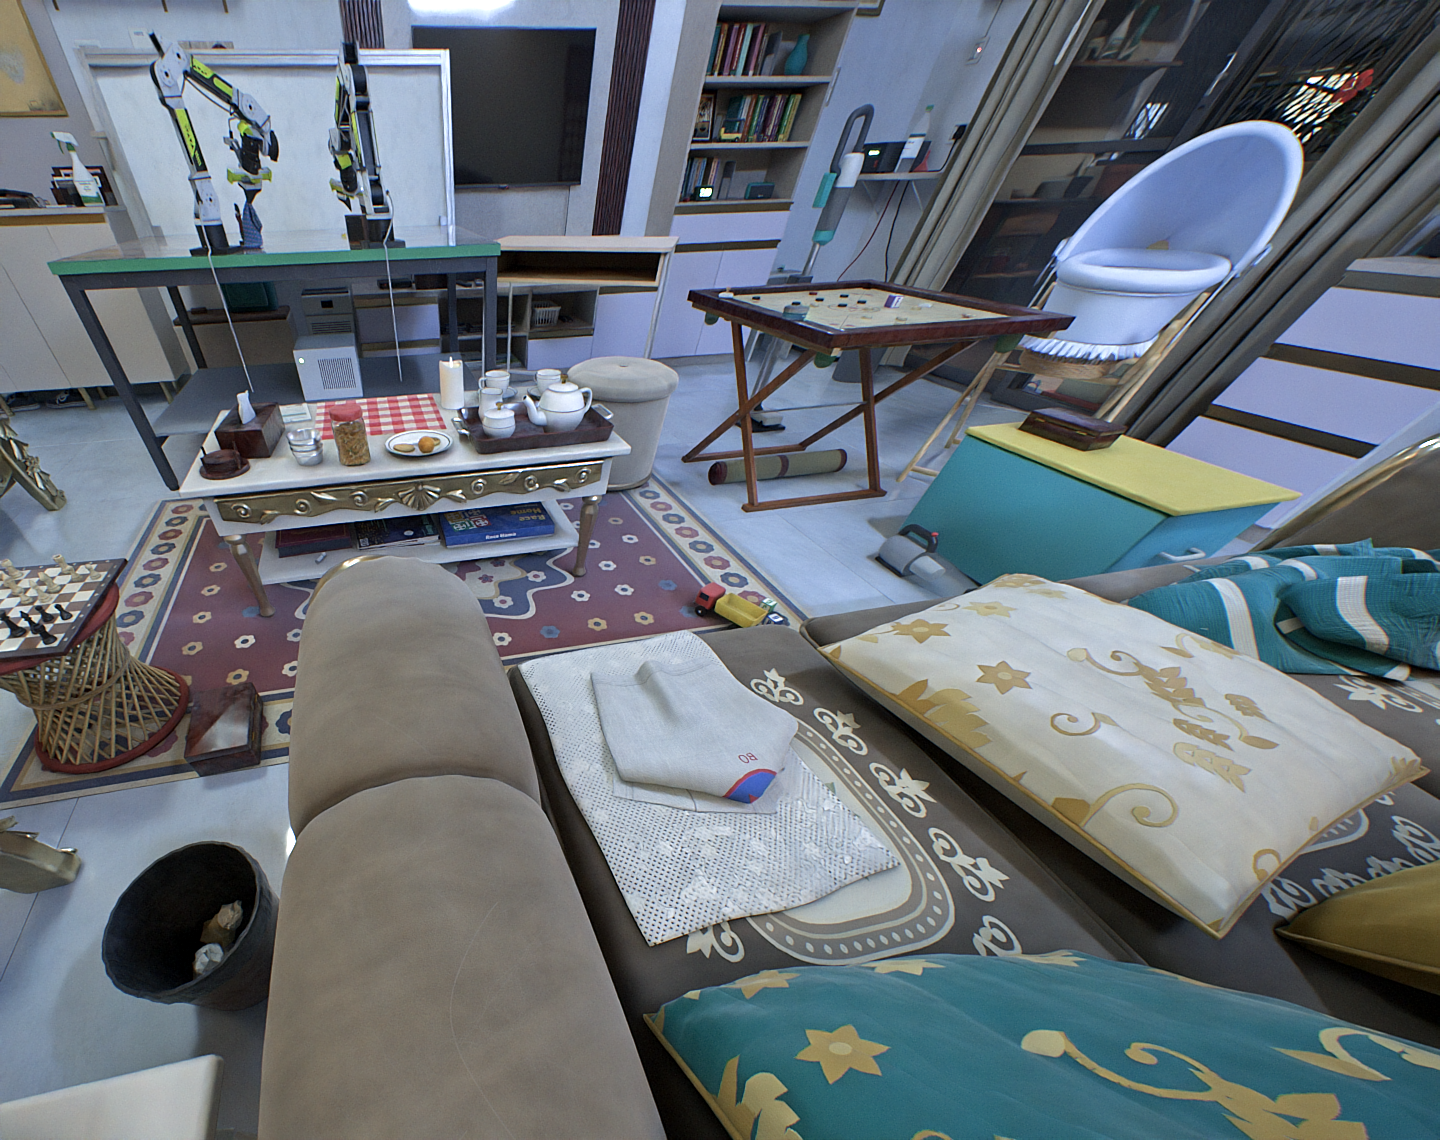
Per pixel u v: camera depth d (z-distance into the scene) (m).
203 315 2.810
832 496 1.990
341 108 1.618
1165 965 0.430
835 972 0.334
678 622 1.475
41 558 1.809
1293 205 1.764
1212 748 0.426
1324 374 1.522
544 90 2.540
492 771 0.358
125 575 1.710
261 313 2.820
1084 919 0.441
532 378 3.290
